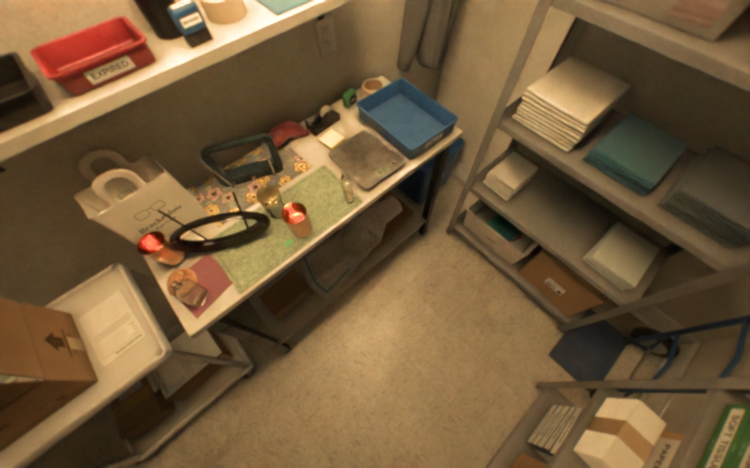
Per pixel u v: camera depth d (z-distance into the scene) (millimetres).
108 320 966
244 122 1084
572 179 1521
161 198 836
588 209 1438
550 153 1056
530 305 1758
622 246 1278
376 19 1180
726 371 1010
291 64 1059
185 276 889
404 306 1761
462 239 1969
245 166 1068
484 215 1898
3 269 867
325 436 1461
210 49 688
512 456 1321
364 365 1611
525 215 1424
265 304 1461
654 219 925
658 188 981
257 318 1734
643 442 876
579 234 1374
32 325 821
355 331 1695
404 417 1496
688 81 982
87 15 652
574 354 1623
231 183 1048
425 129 1196
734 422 643
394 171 1099
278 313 1447
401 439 1453
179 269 893
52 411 834
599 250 1272
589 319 1437
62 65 648
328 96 1274
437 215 2058
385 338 1676
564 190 1492
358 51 1224
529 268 1622
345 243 1607
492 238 1703
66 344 875
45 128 581
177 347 1406
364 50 1242
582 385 1198
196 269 921
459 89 1712
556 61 1212
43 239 886
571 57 1105
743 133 960
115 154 770
